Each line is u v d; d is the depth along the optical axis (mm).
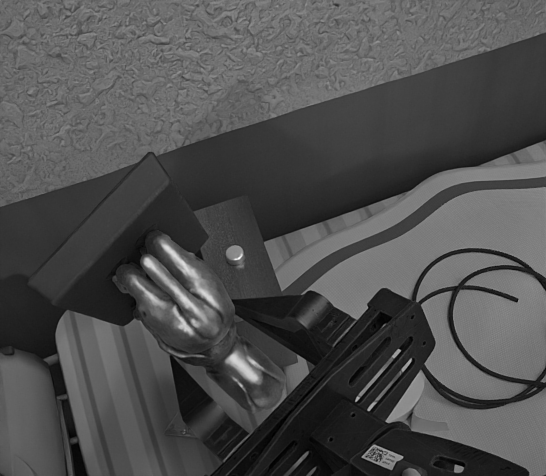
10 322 658
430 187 657
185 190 598
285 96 556
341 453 315
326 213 696
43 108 482
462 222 632
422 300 585
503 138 707
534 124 709
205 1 463
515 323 564
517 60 620
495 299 580
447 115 645
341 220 647
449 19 552
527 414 514
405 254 618
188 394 374
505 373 539
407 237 628
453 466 291
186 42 483
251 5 478
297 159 618
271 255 631
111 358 581
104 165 545
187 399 371
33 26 431
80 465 1004
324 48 531
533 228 619
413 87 598
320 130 599
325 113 585
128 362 578
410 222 637
